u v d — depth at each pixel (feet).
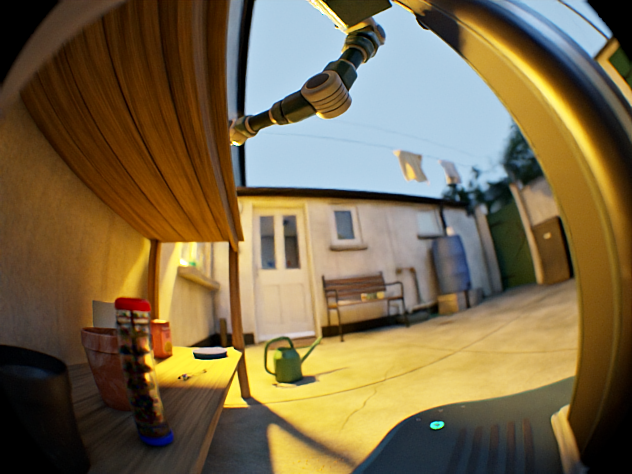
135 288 2.619
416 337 6.155
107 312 1.217
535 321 3.406
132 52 0.566
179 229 2.951
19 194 0.441
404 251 11.772
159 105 1.002
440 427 0.643
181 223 2.765
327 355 5.705
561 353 1.495
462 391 1.988
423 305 10.887
